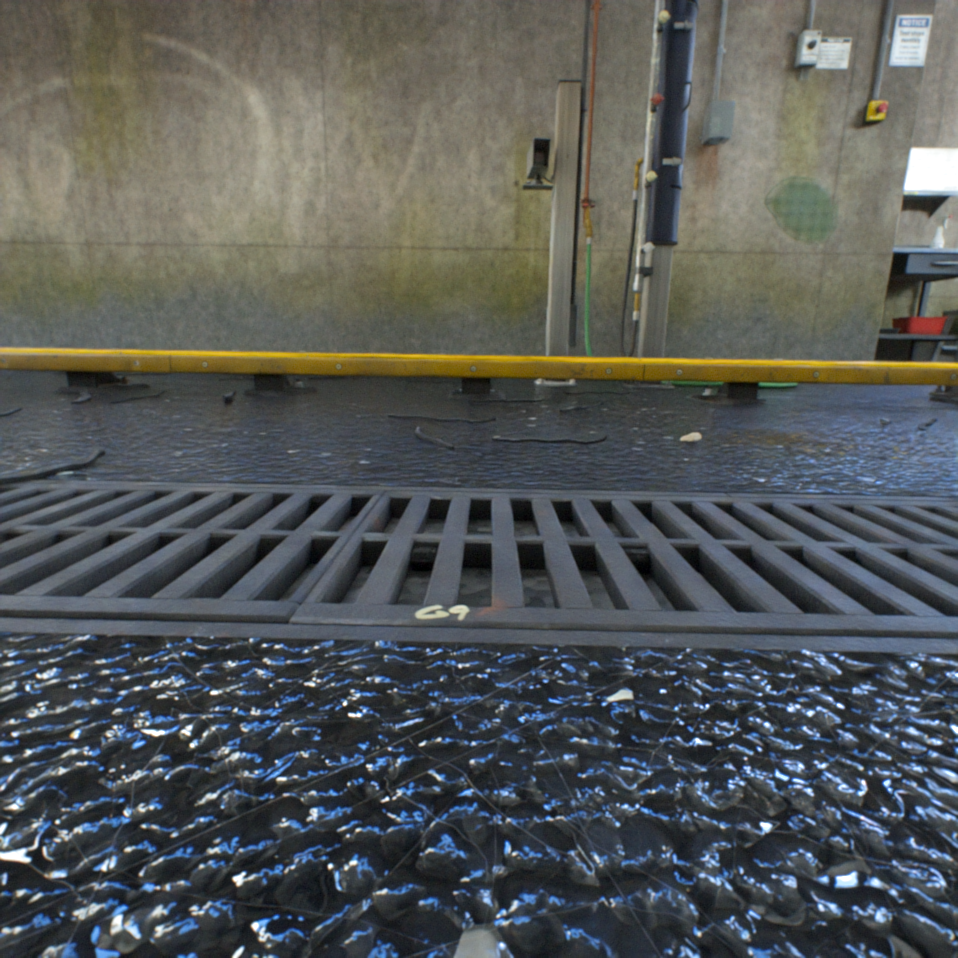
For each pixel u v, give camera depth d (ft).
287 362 4.536
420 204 8.571
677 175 5.833
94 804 0.469
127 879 0.404
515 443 2.380
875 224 8.528
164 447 2.150
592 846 0.437
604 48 8.046
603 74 8.123
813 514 1.478
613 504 1.459
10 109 8.362
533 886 0.403
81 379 4.682
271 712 0.592
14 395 4.266
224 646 0.721
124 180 8.563
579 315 8.913
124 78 8.240
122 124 8.383
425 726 0.574
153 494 1.496
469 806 0.474
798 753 0.543
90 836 0.439
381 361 4.522
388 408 3.747
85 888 0.397
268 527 1.211
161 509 1.352
